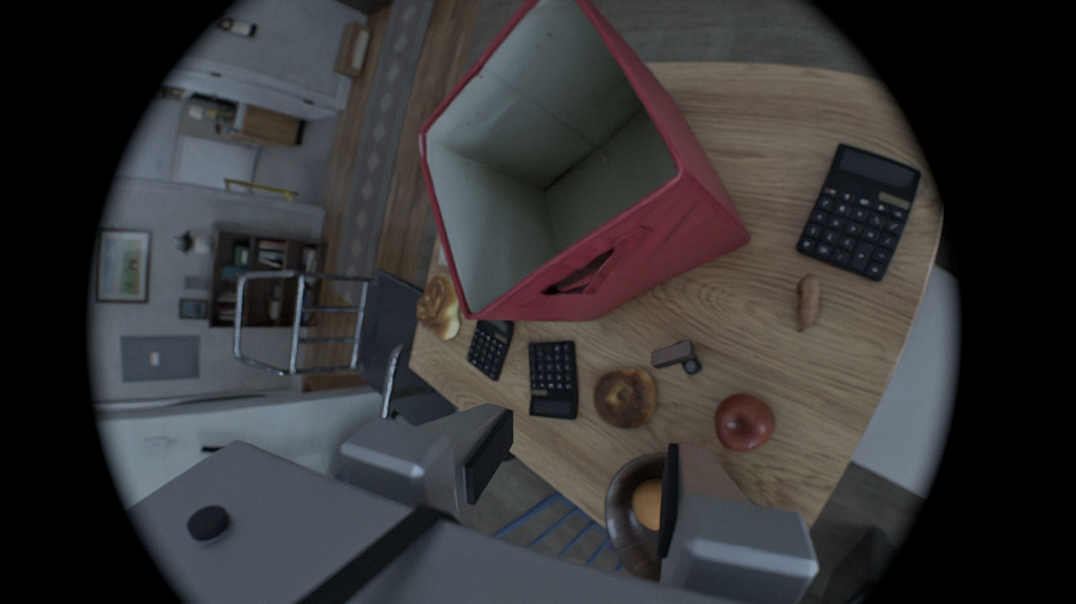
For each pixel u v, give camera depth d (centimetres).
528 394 74.0
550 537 165.0
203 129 482.6
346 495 5.6
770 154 46.0
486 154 56.6
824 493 42.0
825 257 41.4
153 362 276.3
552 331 70.0
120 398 262.2
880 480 88.6
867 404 39.3
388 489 6.5
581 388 65.9
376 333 208.8
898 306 37.2
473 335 82.9
